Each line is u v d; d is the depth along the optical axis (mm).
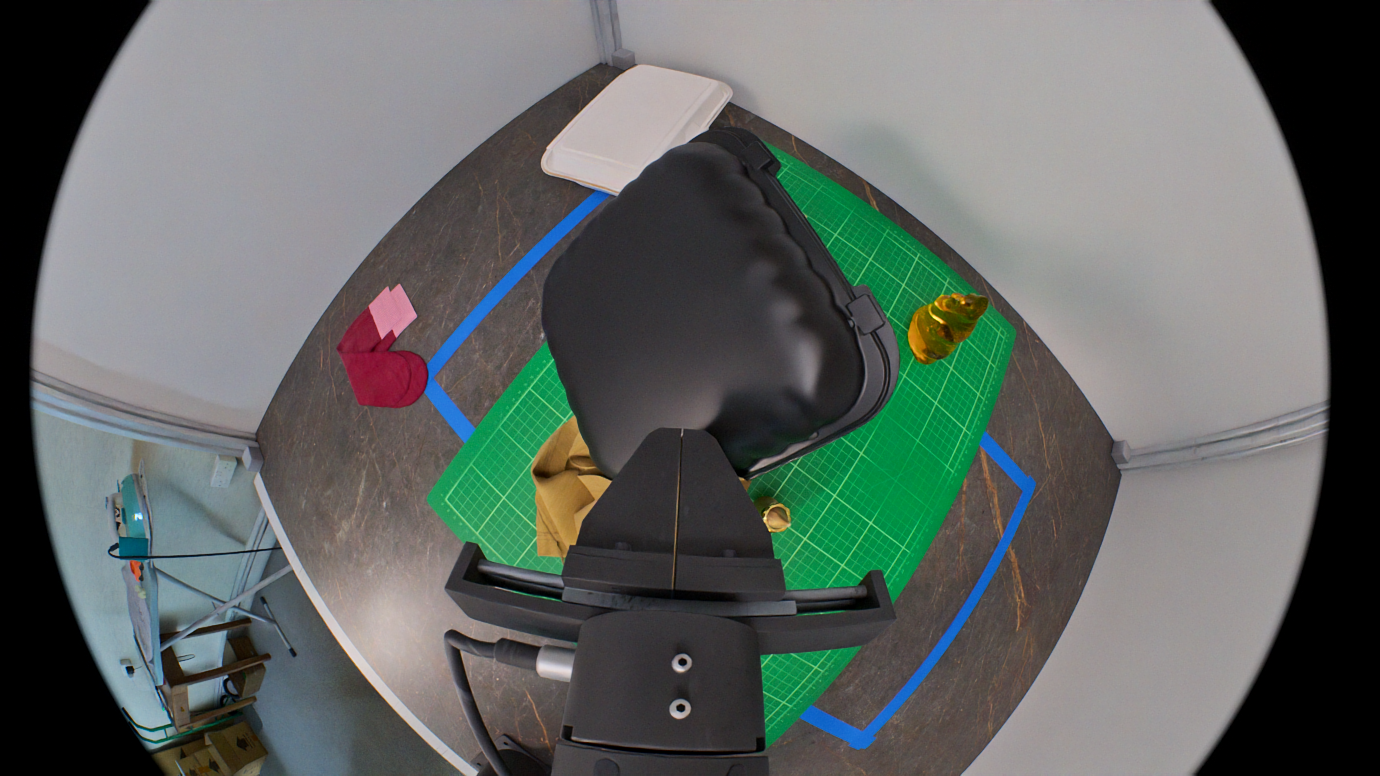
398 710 258
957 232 372
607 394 240
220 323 224
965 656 275
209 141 110
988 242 344
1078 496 313
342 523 314
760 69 374
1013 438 336
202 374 217
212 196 147
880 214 402
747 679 75
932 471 328
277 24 96
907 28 214
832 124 381
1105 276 229
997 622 282
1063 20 93
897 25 218
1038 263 302
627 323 227
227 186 160
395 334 367
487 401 350
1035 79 160
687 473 149
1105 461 322
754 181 200
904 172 366
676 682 68
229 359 255
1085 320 286
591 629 87
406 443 339
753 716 67
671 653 74
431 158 391
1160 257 150
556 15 356
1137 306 206
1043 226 266
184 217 123
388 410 348
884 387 176
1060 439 333
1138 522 239
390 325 368
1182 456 187
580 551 108
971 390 348
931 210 379
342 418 345
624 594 102
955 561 306
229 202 172
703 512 132
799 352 172
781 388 177
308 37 138
